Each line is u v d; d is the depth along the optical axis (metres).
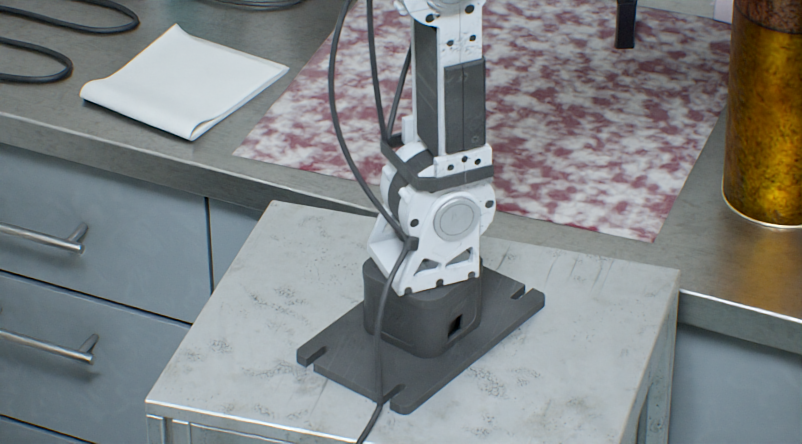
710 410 2.318
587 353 2.084
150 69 2.549
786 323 2.191
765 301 2.208
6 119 2.490
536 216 2.324
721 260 2.262
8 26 2.640
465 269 2.039
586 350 2.087
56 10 2.670
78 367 2.687
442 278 2.034
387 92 2.520
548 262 2.199
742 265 2.256
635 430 2.261
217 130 2.459
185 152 2.424
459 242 2.020
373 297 2.065
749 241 2.289
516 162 2.406
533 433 1.992
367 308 2.078
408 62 2.023
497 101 2.504
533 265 2.195
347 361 2.059
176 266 2.533
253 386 2.046
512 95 2.514
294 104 2.500
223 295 2.157
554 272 2.185
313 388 2.044
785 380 2.259
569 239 2.292
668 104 2.498
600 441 1.984
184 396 2.035
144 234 2.529
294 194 2.371
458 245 2.022
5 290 2.671
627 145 2.431
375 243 2.076
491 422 2.005
